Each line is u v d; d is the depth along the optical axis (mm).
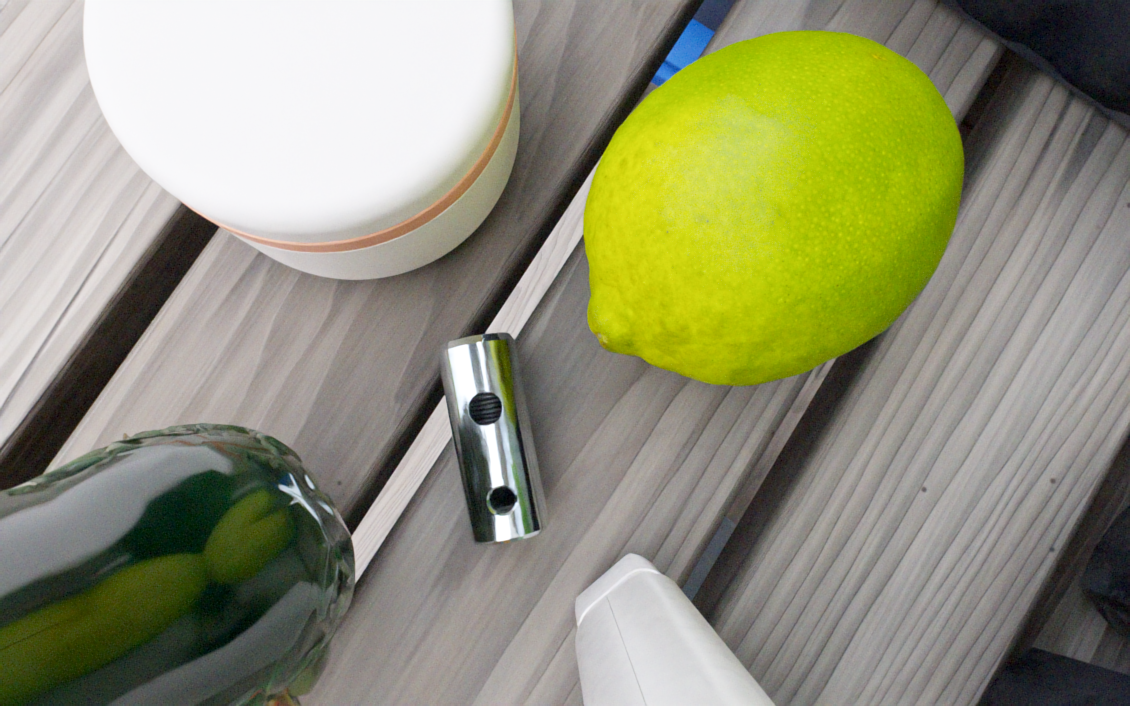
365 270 129
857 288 97
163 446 73
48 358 142
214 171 100
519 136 151
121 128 101
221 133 101
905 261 99
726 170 95
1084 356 151
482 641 141
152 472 69
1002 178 154
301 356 144
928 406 149
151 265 148
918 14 157
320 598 77
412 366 145
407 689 139
